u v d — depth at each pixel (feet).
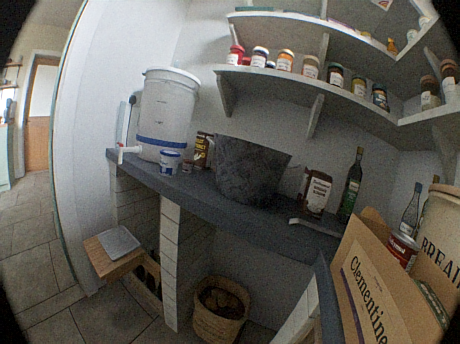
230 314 2.136
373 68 1.224
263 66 1.642
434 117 0.336
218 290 2.411
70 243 1.447
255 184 1.424
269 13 1.333
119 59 1.732
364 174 1.769
